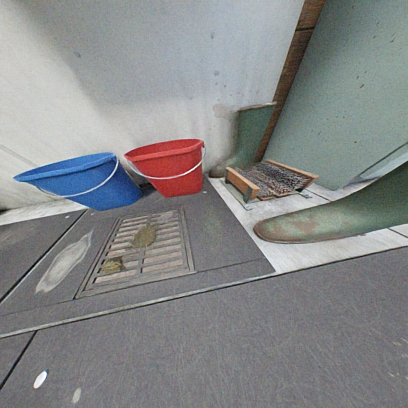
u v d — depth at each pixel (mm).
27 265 323
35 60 284
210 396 136
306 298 192
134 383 149
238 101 434
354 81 287
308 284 206
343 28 277
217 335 173
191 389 141
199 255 277
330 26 294
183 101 404
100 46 285
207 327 180
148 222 400
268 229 268
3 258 357
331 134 362
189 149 305
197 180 441
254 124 417
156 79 348
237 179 419
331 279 207
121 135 457
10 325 217
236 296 206
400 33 219
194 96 398
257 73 379
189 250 292
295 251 261
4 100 328
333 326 164
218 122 483
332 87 326
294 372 140
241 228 331
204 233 328
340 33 283
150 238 327
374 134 285
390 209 169
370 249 244
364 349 146
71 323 207
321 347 152
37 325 212
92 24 260
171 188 451
